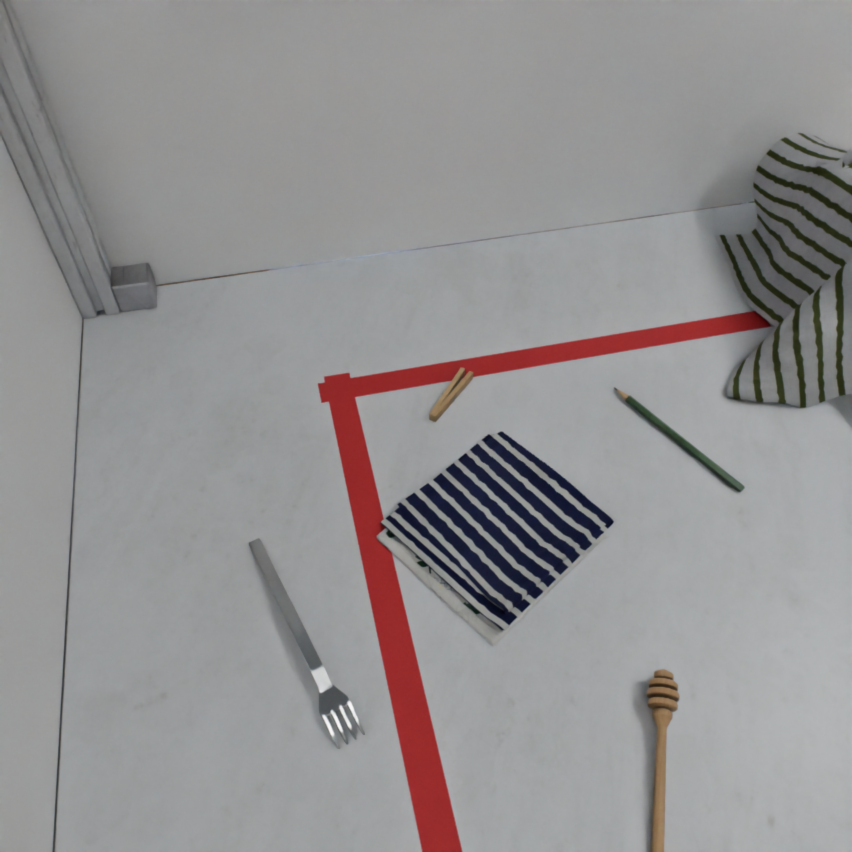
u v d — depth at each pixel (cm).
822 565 67.9
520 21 75.9
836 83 90.0
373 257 93.2
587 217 96.7
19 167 71.4
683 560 68.0
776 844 54.1
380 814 55.0
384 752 57.7
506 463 73.3
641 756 57.7
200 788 56.0
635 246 95.1
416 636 63.4
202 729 58.6
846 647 63.2
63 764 56.9
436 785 56.2
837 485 73.2
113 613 64.3
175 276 89.3
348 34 73.1
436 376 81.3
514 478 72.2
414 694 60.4
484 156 86.6
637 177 93.8
